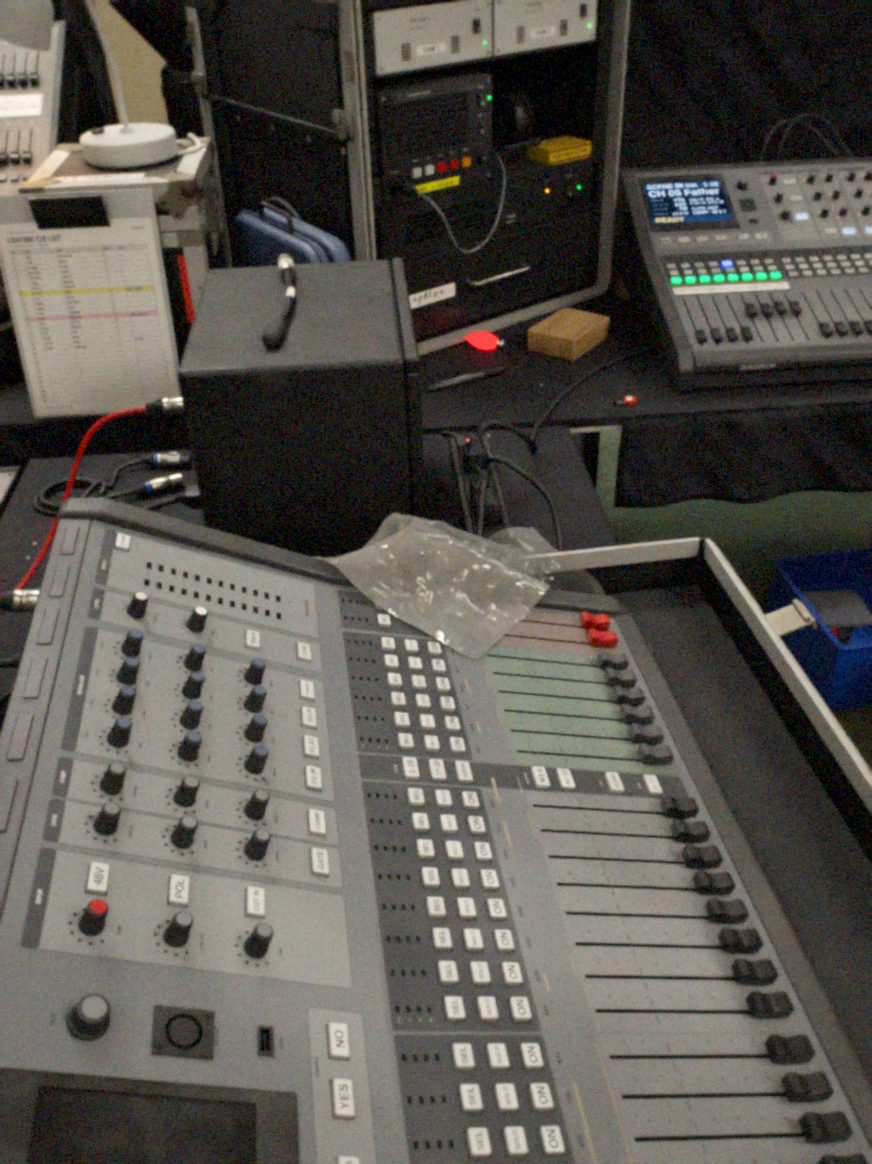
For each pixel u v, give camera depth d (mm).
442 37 1508
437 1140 526
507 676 868
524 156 1794
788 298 1650
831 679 2029
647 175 1844
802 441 1578
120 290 1493
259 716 711
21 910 538
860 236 1762
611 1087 575
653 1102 574
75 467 1190
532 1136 541
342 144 1516
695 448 1568
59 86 1747
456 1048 568
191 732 671
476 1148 525
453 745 774
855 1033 701
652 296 1670
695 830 750
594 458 2541
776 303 1620
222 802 656
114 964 535
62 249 1463
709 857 730
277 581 886
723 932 674
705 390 1589
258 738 712
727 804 795
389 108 1505
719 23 1978
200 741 669
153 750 668
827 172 1848
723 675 1003
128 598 783
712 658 1025
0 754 621
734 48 2007
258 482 1118
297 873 635
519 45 1596
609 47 1705
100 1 3069
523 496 1347
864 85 2067
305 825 670
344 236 1601
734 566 2495
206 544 877
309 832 666
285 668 793
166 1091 491
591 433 2501
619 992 629
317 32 1458
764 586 2425
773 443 1563
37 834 580
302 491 1129
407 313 1152
